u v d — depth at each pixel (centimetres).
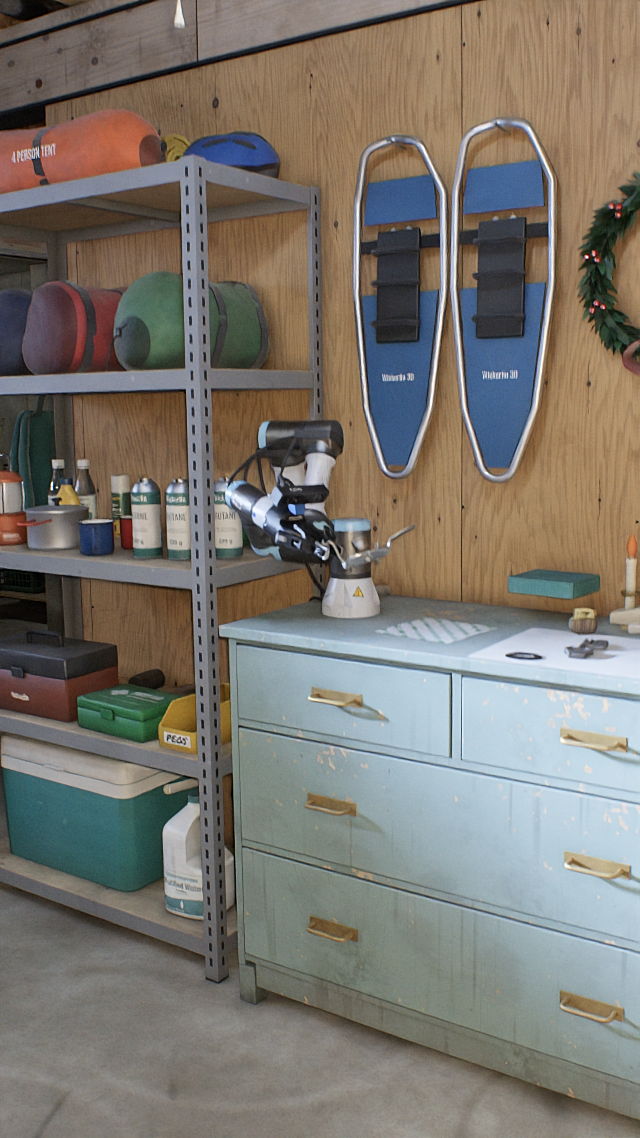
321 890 225.8
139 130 244.7
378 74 247.8
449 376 248.0
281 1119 201.8
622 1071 192.1
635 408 224.8
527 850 197.3
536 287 229.9
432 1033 215.5
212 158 249.8
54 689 276.4
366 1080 213.5
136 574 248.4
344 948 224.4
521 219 229.3
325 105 256.9
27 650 283.3
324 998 230.2
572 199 226.3
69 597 327.4
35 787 290.1
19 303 272.4
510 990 203.1
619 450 227.9
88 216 287.0
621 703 183.6
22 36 309.0
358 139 253.1
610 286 221.0
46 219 290.0
